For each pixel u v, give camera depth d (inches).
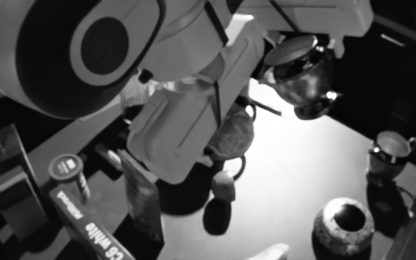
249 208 22.68
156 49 10.20
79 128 29.01
